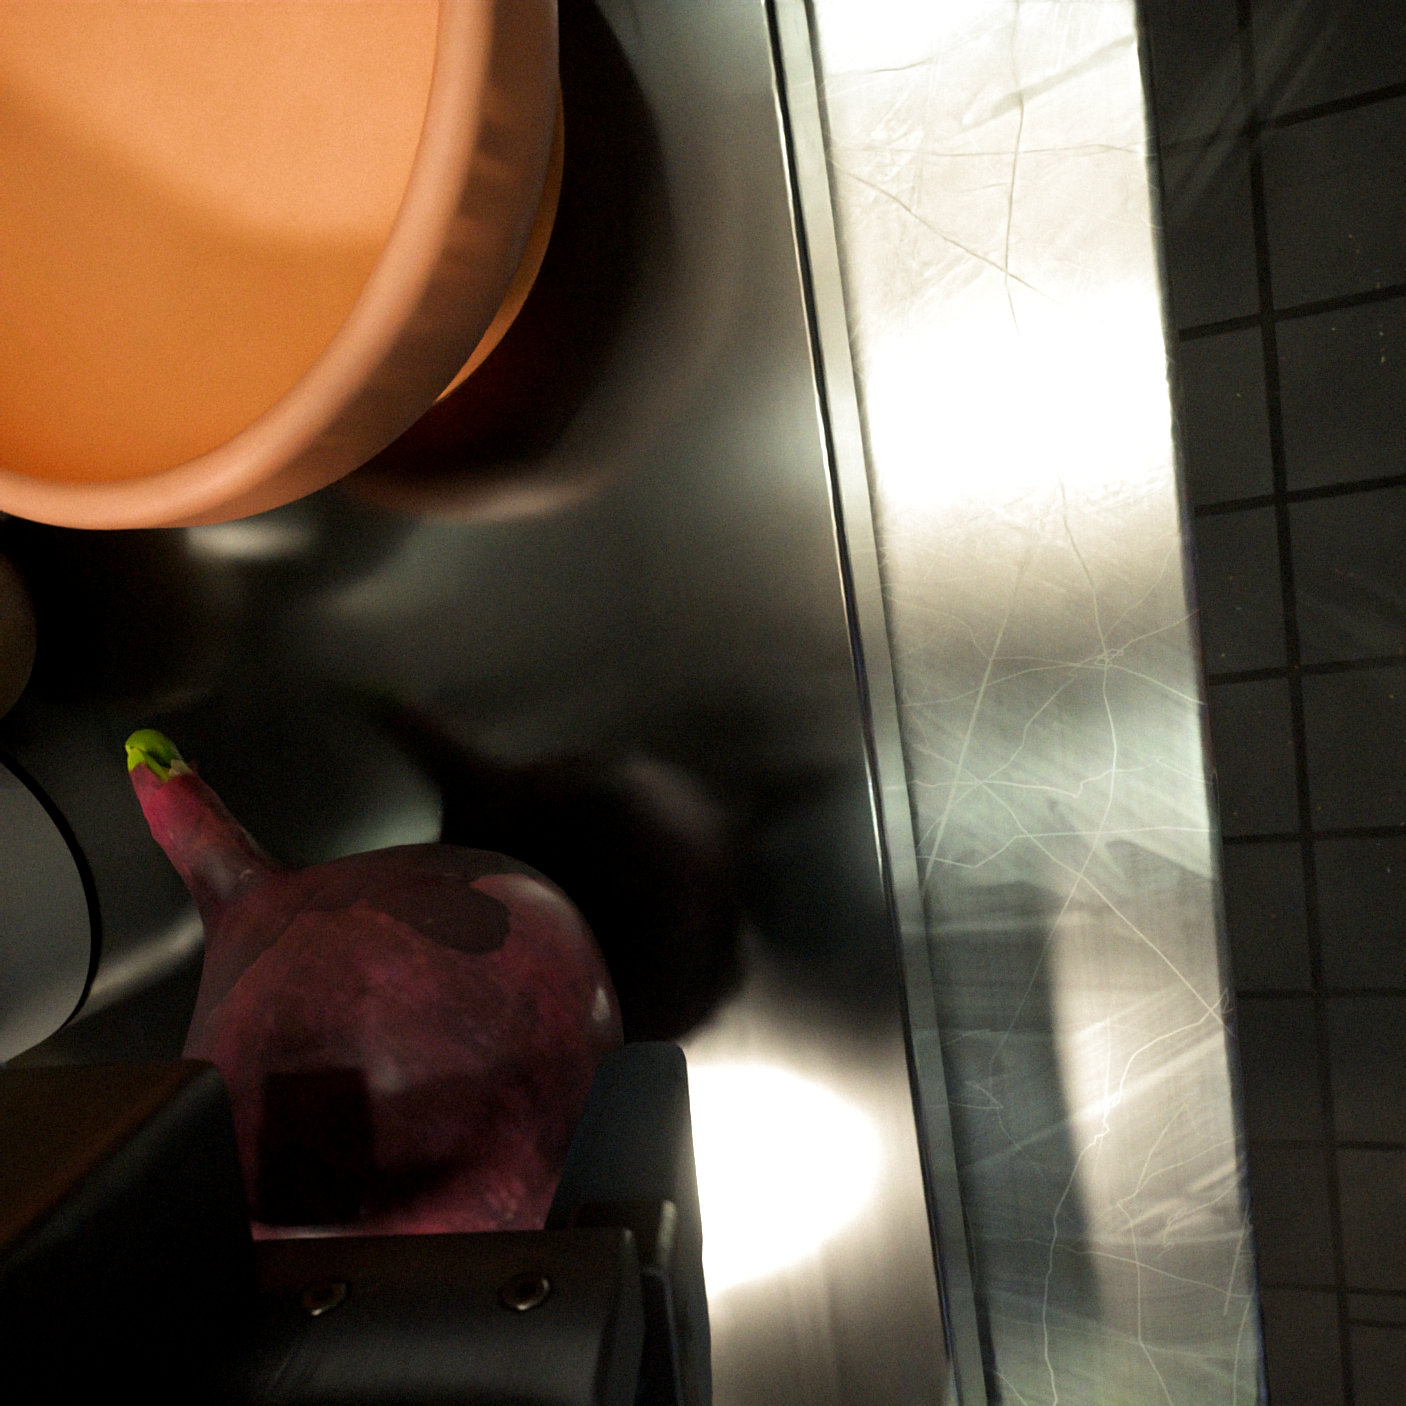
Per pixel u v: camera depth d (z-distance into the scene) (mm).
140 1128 76
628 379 172
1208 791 209
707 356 168
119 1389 70
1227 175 907
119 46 173
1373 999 990
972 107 200
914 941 194
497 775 194
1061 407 204
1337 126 877
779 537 169
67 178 177
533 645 186
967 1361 203
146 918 228
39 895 220
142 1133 76
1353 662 945
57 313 176
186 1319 78
